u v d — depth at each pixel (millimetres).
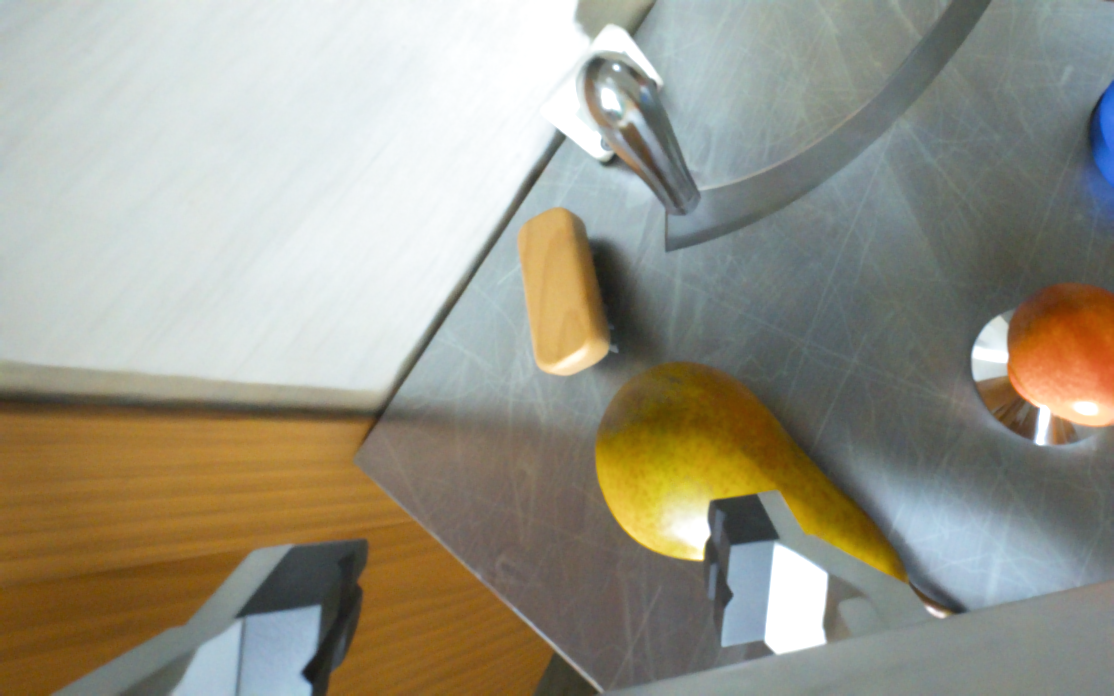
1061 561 207
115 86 201
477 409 300
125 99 204
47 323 203
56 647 285
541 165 392
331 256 284
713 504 104
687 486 188
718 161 334
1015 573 209
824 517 195
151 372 234
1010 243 266
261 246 256
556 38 371
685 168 207
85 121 197
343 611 83
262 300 262
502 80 343
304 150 260
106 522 225
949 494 226
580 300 275
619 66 157
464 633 576
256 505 275
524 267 294
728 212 260
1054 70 303
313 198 269
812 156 275
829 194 304
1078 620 70
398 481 293
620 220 333
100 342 217
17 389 201
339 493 314
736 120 345
